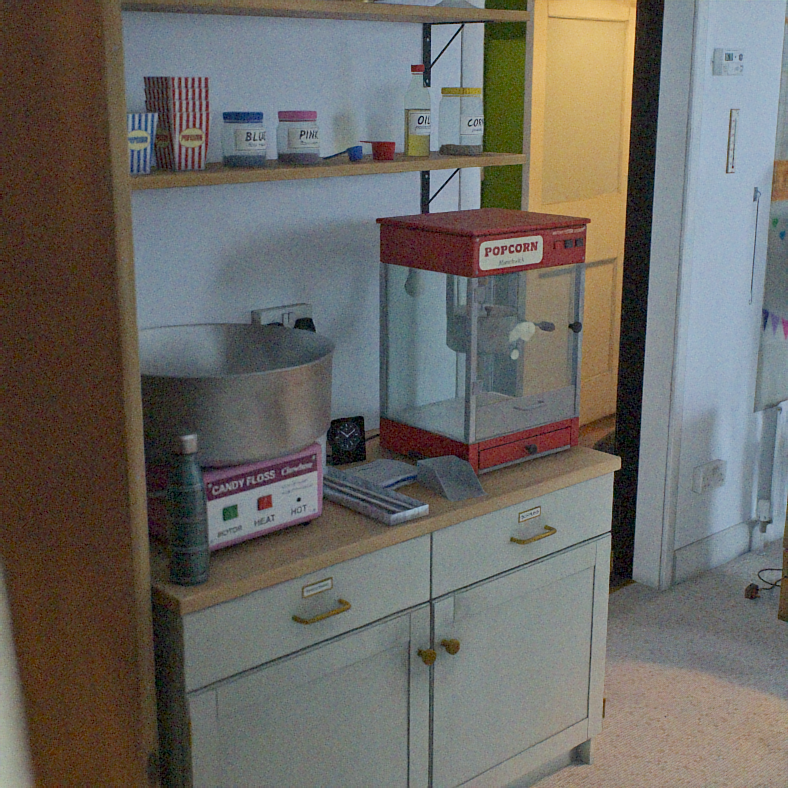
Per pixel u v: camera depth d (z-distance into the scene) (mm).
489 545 2593
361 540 2324
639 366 3987
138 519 2044
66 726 596
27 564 565
